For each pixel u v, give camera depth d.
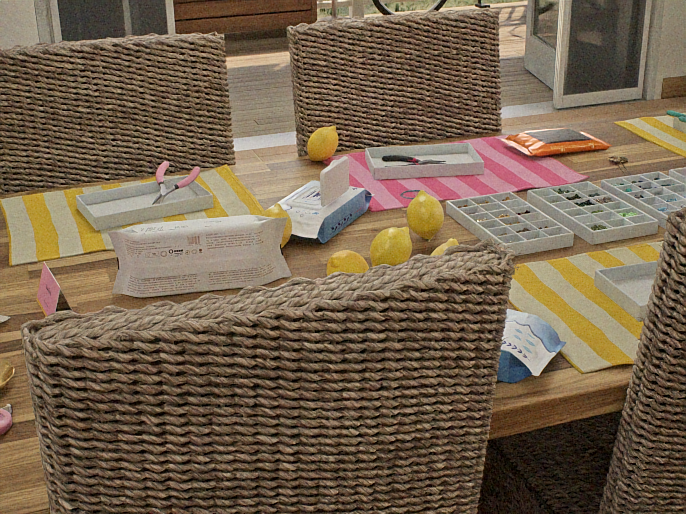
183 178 1.890
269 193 1.869
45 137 1.933
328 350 0.928
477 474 1.122
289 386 0.928
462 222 1.704
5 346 1.348
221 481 0.970
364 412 0.987
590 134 2.168
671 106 5.094
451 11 2.171
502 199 1.789
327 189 1.652
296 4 6.676
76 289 1.506
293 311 0.890
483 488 1.665
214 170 1.981
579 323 1.374
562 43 4.933
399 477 1.057
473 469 1.109
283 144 4.627
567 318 1.388
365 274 0.951
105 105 1.956
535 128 2.216
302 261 1.584
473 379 1.036
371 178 1.932
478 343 1.013
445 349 0.996
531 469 1.547
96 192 1.818
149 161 2.012
